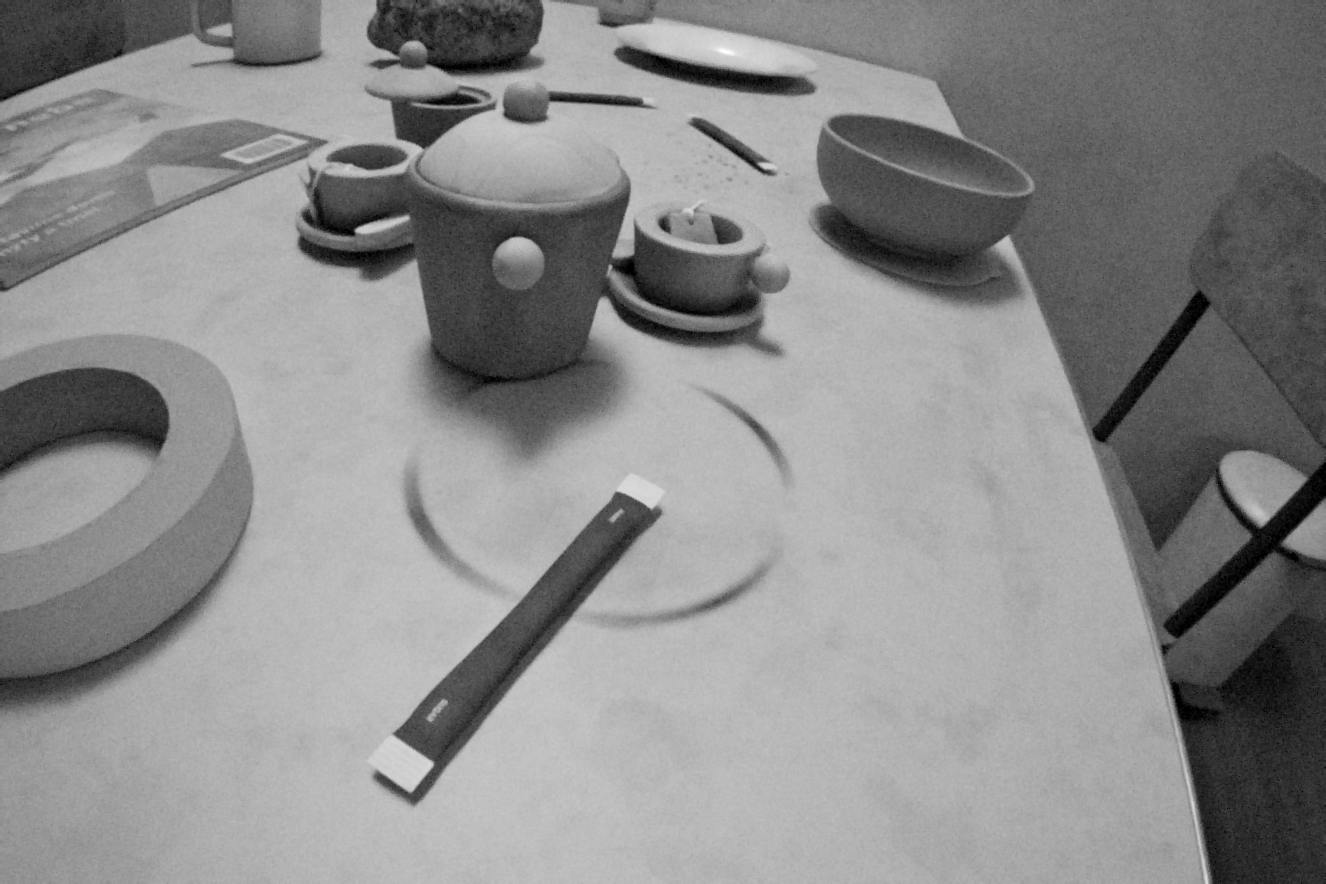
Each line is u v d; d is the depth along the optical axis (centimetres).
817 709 17.9
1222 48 79.4
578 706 17.0
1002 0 84.7
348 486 21.1
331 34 67.4
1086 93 88.9
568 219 21.7
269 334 26.2
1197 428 114.1
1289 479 98.2
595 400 26.0
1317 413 48.9
